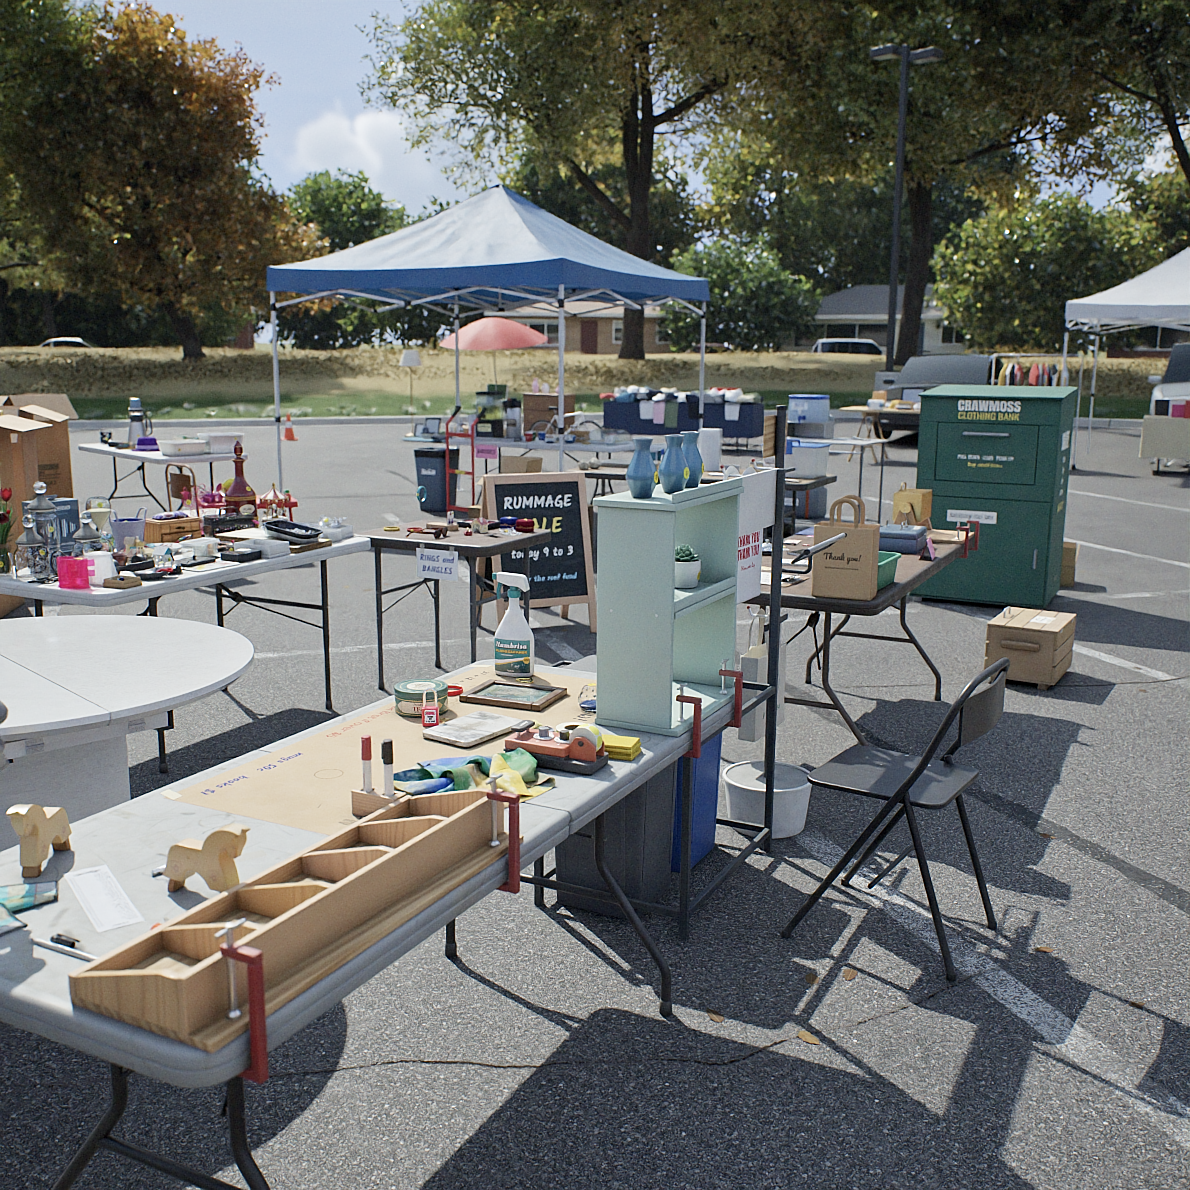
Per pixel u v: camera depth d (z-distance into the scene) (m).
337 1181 2.344
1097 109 35.418
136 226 34.310
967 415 7.577
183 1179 1.947
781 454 3.889
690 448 2.880
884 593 4.324
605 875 2.950
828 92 31.801
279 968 1.613
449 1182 2.343
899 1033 2.871
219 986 1.514
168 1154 2.418
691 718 2.768
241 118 35.906
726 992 3.050
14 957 1.686
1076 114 35.293
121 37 33.329
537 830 2.150
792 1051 2.794
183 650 3.338
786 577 4.507
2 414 8.194
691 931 3.371
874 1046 2.816
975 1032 2.878
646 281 11.136
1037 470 7.444
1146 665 6.332
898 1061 2.757
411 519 11.657
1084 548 10.207
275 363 11.263
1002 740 5.074
